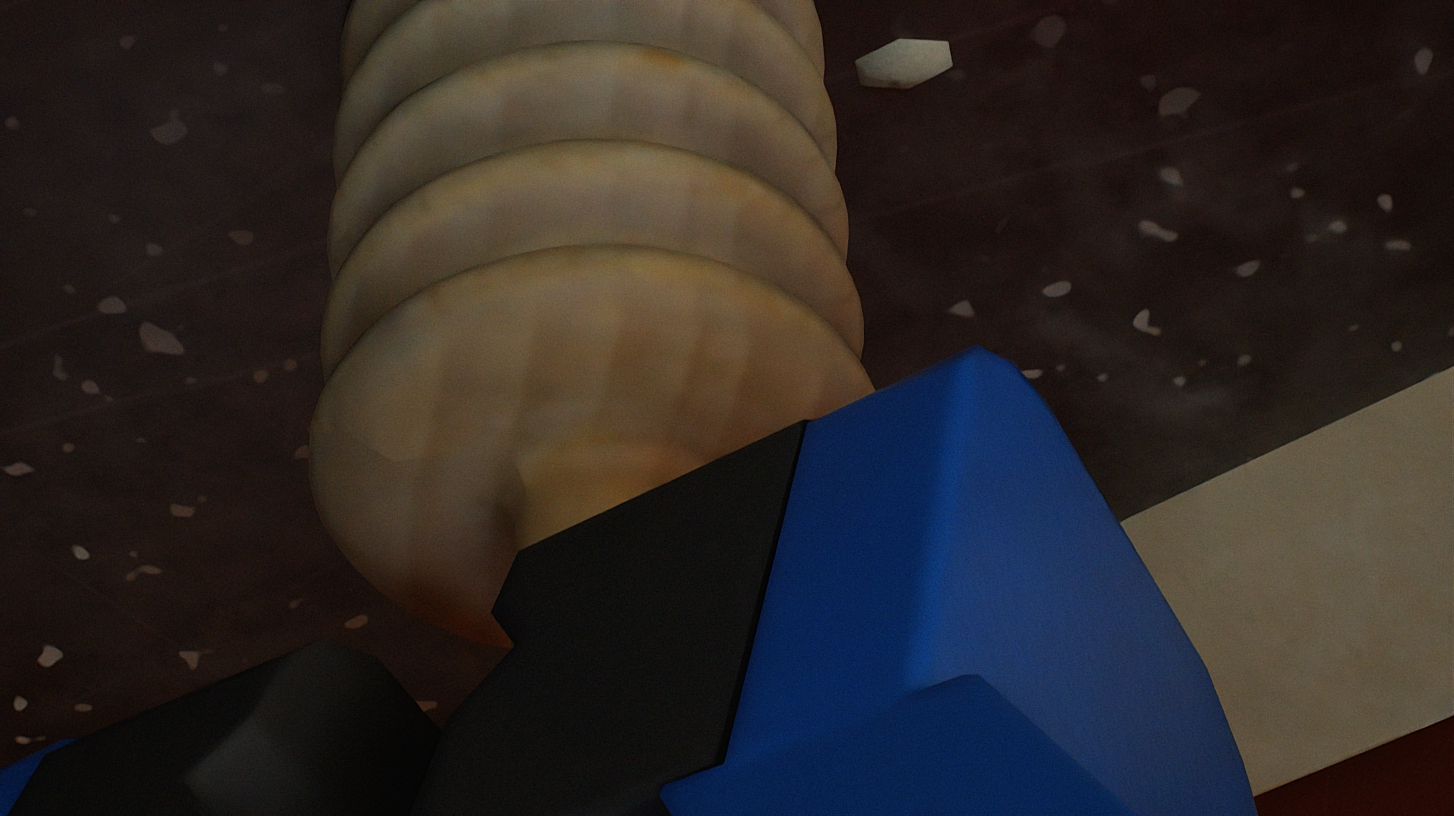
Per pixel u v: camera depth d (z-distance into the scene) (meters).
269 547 0.124
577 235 0.082
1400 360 0.120
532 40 0.090
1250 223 0.112
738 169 0.084
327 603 0.128
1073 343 0.117
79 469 0.119
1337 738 0.124
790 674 0.052
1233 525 0.125
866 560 0.055
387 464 0.082
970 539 0.056
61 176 0.105
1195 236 0.113
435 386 0.079
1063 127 0.107
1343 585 0.123
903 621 0.052
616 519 0.065
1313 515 0.123
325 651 0.072
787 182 0.089
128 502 0.121
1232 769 0.068
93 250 0.108
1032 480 0.062
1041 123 0.107
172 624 0.128
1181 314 0.116
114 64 0.101
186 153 0.105
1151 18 0.103
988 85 0.105
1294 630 0.124
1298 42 0.104
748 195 0.084
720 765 0.051
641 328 0.078
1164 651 0.066
